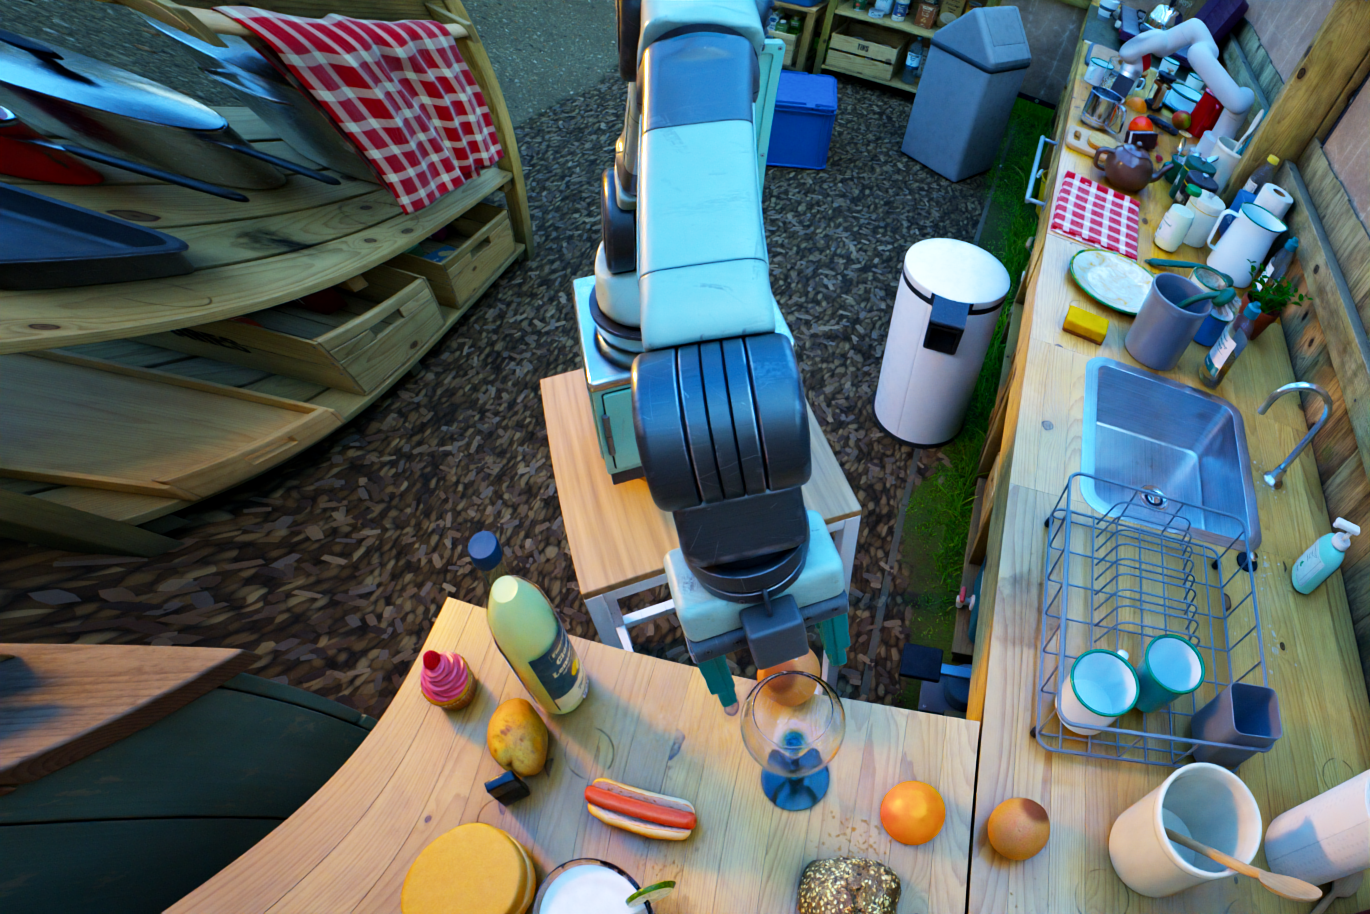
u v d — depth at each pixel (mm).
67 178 1079
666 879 600
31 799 451
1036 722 889
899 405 2074
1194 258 1830
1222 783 817
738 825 670
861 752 781
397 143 1164
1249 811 802
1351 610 1313
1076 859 827
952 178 3151
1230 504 1396
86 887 484
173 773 491
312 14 1093
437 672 514
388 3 1175
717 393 252
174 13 952
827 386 2174
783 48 617
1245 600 1200
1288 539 1342
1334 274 1570
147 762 479
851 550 1048
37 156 1062
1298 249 1750
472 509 1378
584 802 593
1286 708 1108
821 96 2593
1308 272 1673
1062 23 3486
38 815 455
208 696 491
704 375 251
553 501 1527
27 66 1086
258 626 1040
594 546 753
